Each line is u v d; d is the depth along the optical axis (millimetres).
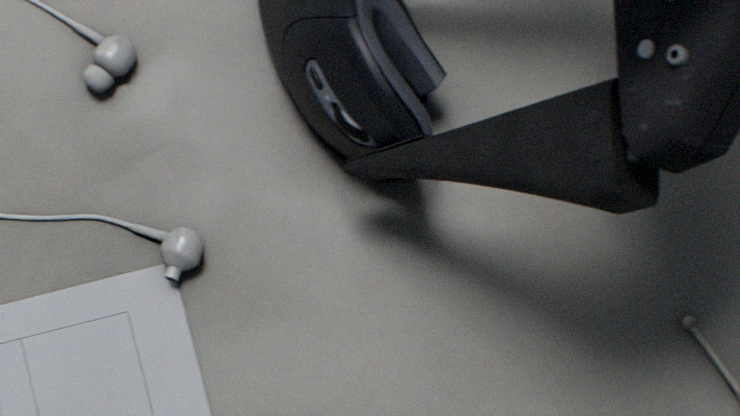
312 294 656
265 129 669
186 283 658
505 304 653
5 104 674
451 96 670
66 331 654
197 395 648
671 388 645
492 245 658
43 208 665
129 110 673
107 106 673
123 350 652
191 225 662
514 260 656
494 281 655
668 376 646
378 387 648
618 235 657
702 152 513
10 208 666
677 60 499
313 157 667
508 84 671
